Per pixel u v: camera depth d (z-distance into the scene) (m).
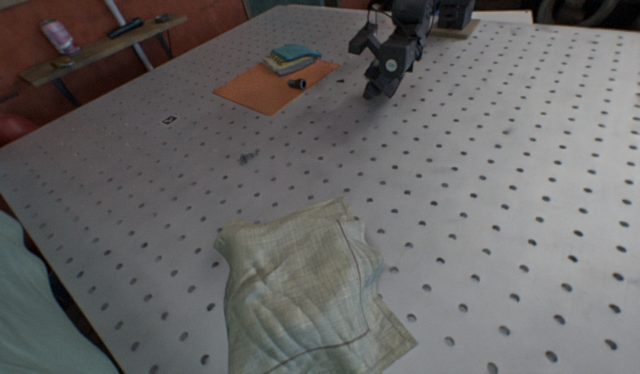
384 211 0.518
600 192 0.484
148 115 0.875
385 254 0.461
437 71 0.819
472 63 0.823
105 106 0.957
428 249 0.457
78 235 0.580
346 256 0.392
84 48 1.135
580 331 0.356
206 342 0.407
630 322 0.355
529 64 0.779
